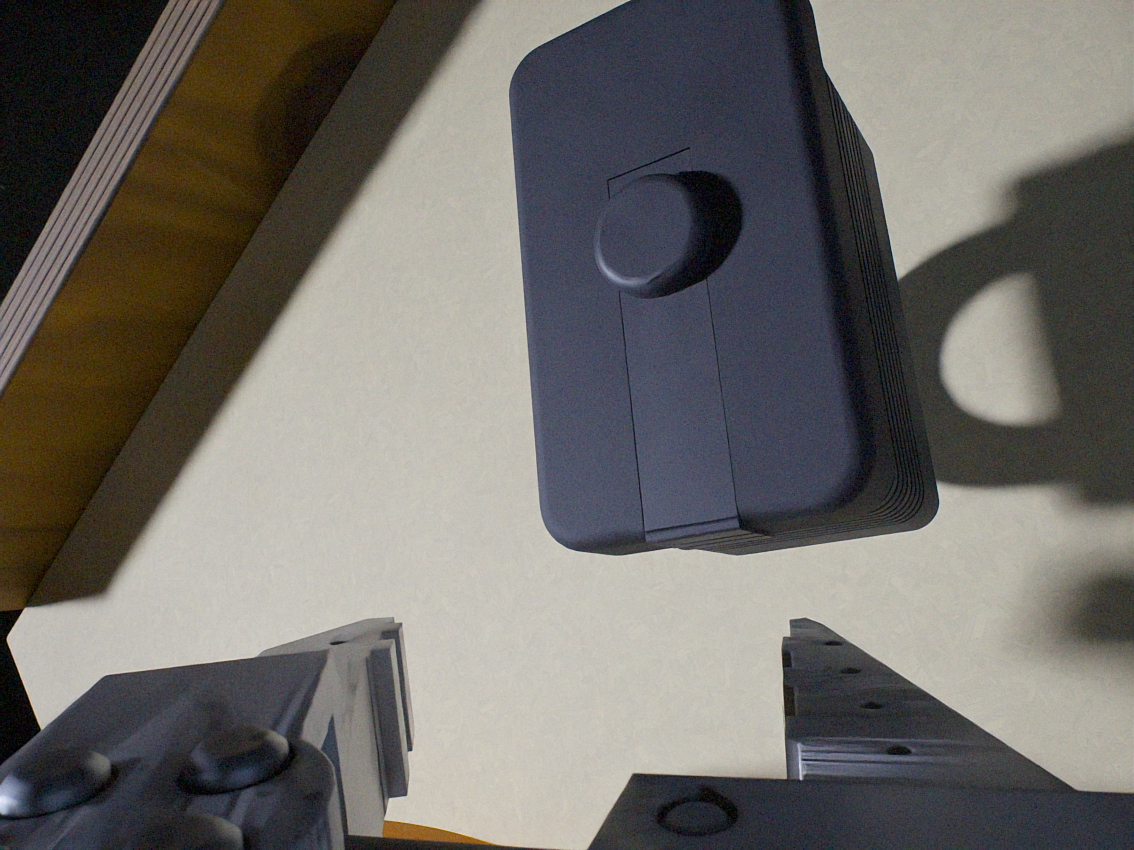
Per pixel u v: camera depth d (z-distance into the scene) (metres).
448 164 0.226
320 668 0.065
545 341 0.099
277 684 0.062
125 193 0.229
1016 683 0.138
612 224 0.093
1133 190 0.141
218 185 0.247
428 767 0.196
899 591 0.150
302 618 0.226
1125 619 0.132
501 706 0.189
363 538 0.219
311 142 0.258
